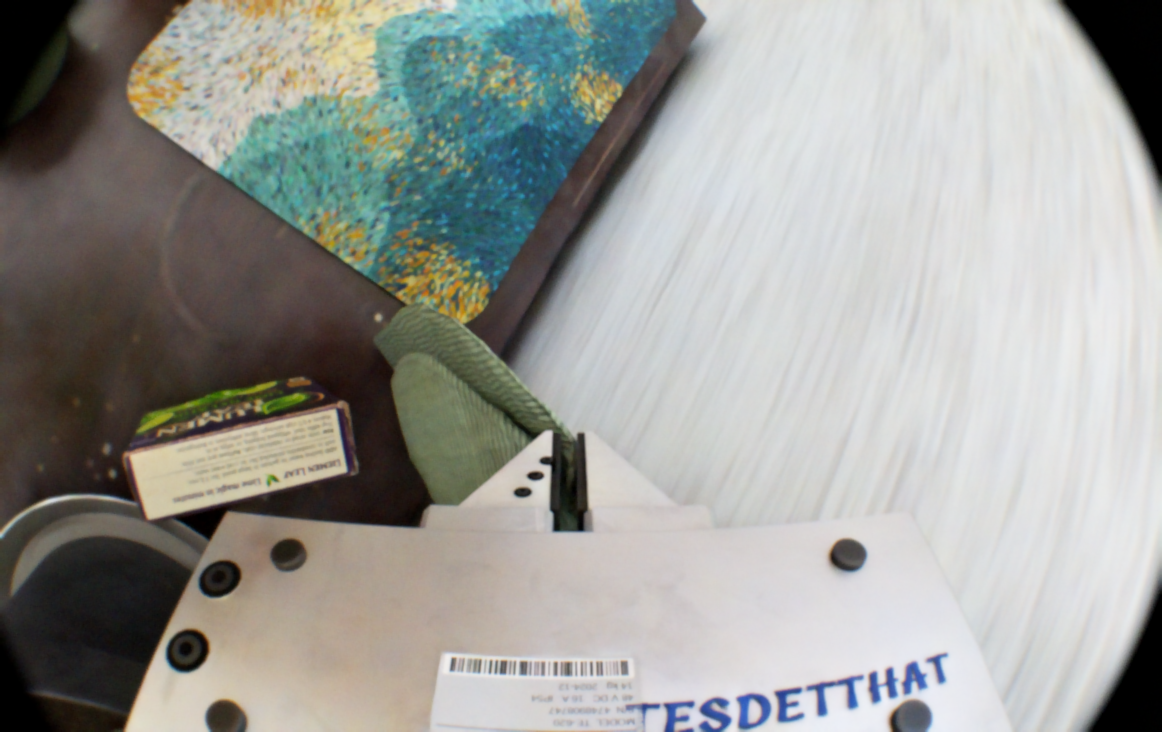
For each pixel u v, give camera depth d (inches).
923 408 5.98
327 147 9.08
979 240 6.22
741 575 3.02
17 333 6.01
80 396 7.03
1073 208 5.08
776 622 2.71
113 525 7.49
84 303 6.88
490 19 10.41
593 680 2.46
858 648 2.49
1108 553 3.39
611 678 2.47
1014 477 4.70
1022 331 5.28
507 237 11.61
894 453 6.02
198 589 2.74
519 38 10.90
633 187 13.32
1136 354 3.84
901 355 6.53
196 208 7.96
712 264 10.00
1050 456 4.44
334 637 2.60
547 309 13.14
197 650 2.34
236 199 8.38
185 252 7.98
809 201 9.00
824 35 11.06
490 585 2.99
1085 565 3.57
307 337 9.63
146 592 6.04
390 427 10.87
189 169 7.71
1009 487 4.70
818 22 11.52
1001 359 5.39
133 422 7.76
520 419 6.18
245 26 7.50
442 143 10.40
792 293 8.37
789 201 9.36
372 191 9.77
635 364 10.12
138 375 7.74
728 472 7.66
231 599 2.72
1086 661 3.04
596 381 10.64
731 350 8.72
